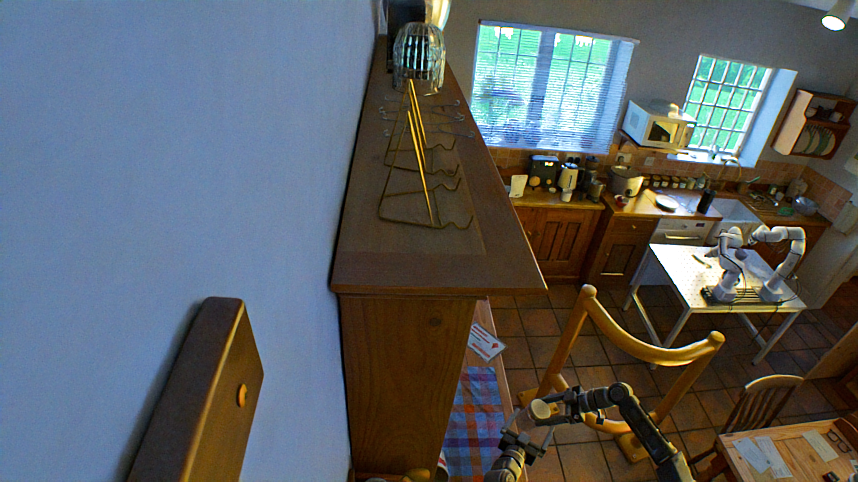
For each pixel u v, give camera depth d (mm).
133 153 94
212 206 146
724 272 2783
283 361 258
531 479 2274
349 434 787
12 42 54
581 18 2865
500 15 2875
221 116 150
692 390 2758
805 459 1556
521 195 3337
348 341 600
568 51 2991
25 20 56
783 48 2883
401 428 747
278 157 238
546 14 2860
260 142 202
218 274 153
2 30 52
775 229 2354
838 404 2570
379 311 564
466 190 637
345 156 628
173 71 110
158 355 107
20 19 55
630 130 3203
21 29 56
